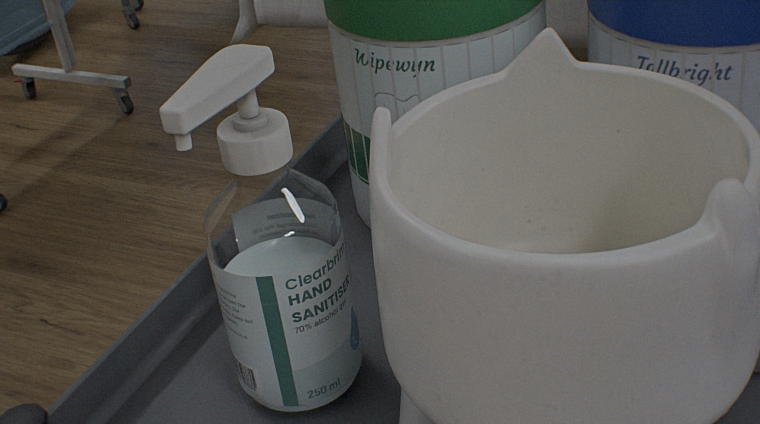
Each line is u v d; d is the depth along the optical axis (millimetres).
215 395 493
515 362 339
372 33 507
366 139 552
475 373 350
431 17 492
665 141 426
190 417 482
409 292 357
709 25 452
